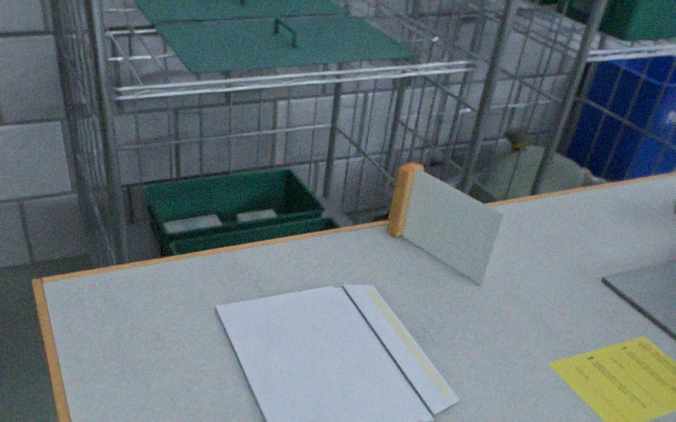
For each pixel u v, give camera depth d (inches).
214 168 82.85
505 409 26.64
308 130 84.75
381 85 84.85
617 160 93.32
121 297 30.54
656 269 34.96
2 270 80.04
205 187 75.99
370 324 30.25
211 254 33.78
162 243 70.00
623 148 91.92
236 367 27.46
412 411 25.93
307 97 82.06
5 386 65.43
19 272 79.96
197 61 46.22
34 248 79.99
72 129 67.67
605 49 95.69
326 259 34.11
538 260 35.42
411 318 30.80
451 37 84.48
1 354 68.86
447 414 26.21
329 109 84.05
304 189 75.57
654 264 35.92
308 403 25.88
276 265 33.39
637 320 31.88
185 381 26.64
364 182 93.55
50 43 66.74
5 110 69.01
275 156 85.23
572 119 95.15
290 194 79.51
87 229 75.33
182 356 27.76
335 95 77.39
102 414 25.00
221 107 78.33
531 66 92.38
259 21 54.77
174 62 72.75
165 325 29.22
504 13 49.37
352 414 25.59
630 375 28.74
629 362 29.41
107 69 40.48
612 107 92.07
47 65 67.90
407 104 88.21
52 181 75.72
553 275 34.40
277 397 26.02
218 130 79.86
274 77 46.09
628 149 91.20
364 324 30.18
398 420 25.51
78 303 30.00
